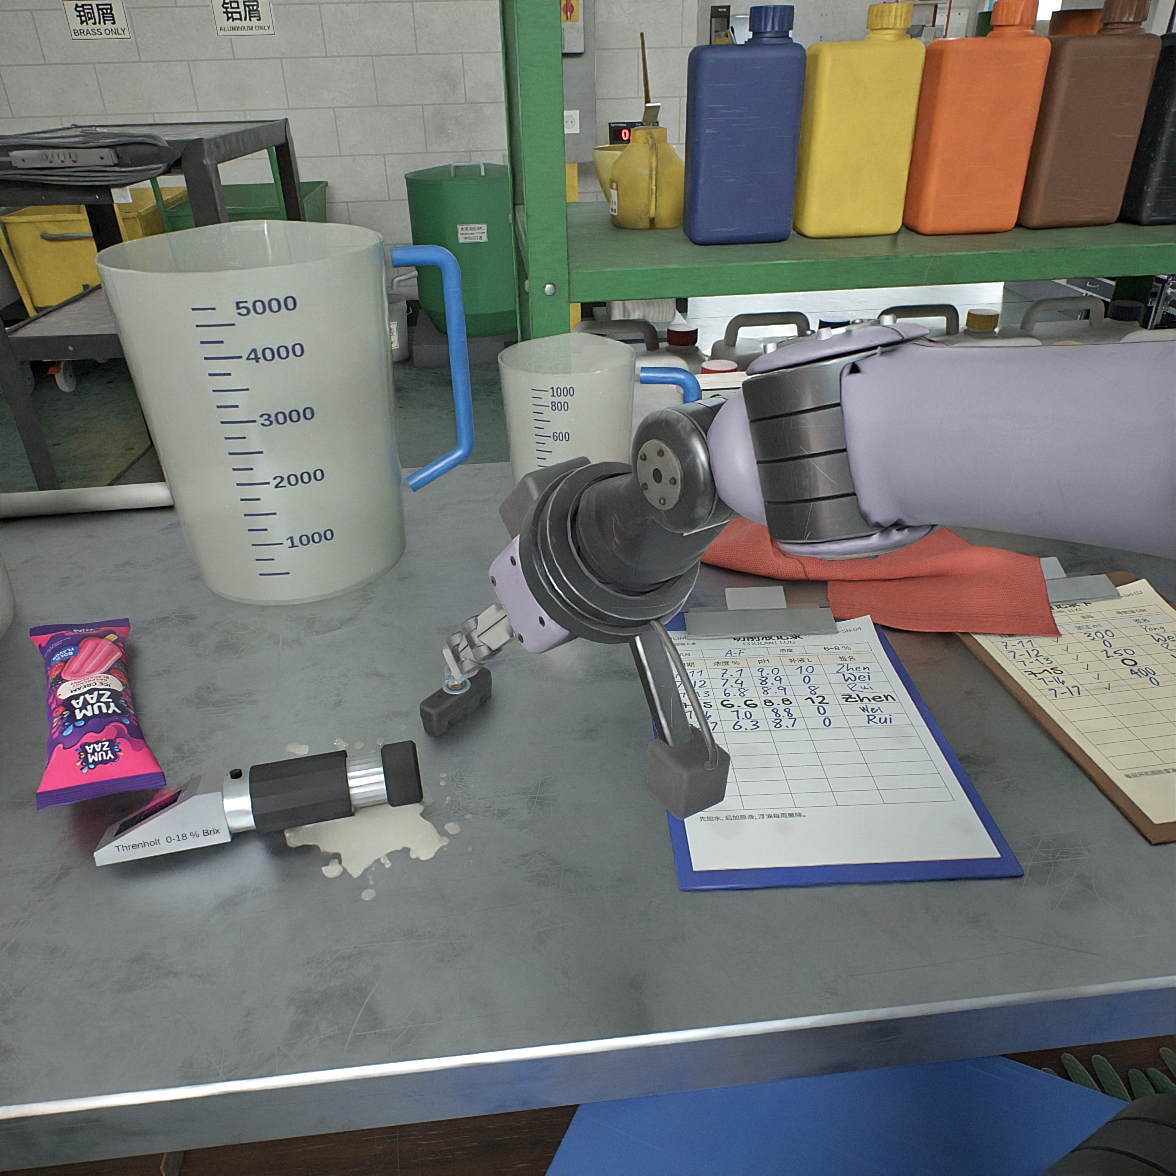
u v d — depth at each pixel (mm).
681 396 1039
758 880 435
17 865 459
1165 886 430
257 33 4031
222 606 672
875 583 674
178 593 690
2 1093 357
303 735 542
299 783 461
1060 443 168
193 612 666
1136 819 464
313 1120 372
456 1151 969
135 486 814
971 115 889
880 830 460
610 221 1081
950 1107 471
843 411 212
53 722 511
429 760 520
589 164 4436
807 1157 452
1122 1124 238
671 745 350
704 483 262
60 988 397
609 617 334
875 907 424
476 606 664
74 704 517
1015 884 434
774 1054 383
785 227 922
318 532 647
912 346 212
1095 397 164
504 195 3831
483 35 4127
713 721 538
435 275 3980
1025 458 175
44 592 696
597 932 416
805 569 674
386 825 477
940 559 668
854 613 632
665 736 350
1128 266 897
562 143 788
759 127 874
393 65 4148
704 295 868
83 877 451
